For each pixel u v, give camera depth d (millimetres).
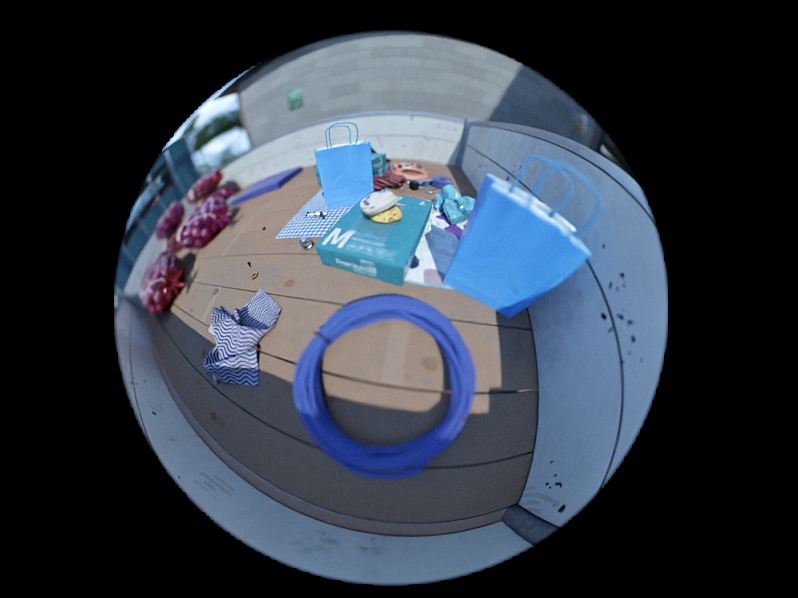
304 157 861
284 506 104
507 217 152
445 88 657
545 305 244
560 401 153
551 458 108
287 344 270
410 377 248
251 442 170
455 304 312
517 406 212
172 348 225
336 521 109
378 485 160
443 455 184
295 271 355
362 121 628
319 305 310
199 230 393
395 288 329
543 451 134
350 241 311
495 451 177
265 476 138
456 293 325
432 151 792
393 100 933
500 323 292
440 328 254
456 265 277
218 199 475
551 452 116
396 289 328
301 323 291
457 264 273
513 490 122
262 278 349
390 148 816
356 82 656
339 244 307
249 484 111
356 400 230
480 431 199
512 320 294
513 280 221
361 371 252
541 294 200
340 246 304
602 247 96
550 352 212
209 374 220
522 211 132
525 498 91
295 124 1127
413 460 152
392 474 145
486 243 205
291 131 620
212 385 211
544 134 118
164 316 282
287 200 581
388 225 337
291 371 247
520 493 112
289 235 430
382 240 311
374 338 280
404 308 266
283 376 241
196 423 146
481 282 271
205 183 522
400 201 397
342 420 213
